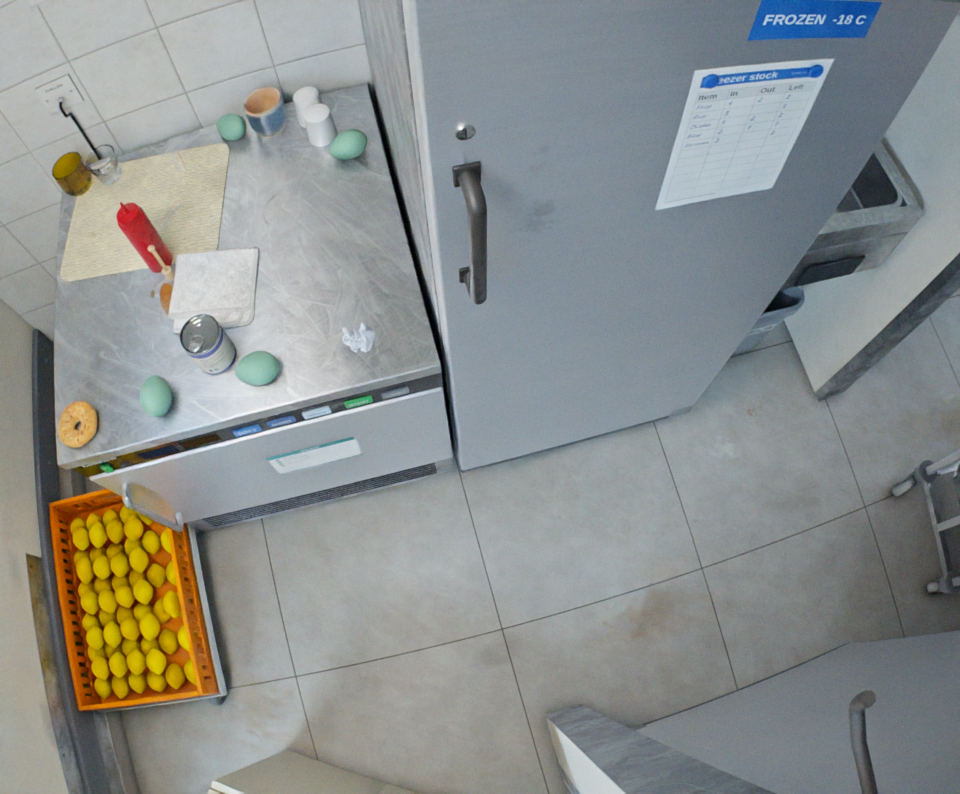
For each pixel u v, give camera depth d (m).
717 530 2.017
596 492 2.063
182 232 1.331
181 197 1.362
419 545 2.013
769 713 1.279
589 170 0.817
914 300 1.542
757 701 1.457
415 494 2.065
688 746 1.254
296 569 1.987
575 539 2.015
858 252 1.467
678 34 0.625
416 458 1.711
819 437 2.112
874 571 1.955
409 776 1.780
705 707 1.636
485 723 1.834
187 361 1.236
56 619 1.621
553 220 0.902
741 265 1.171
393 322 1.258
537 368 1.373
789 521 2.021
